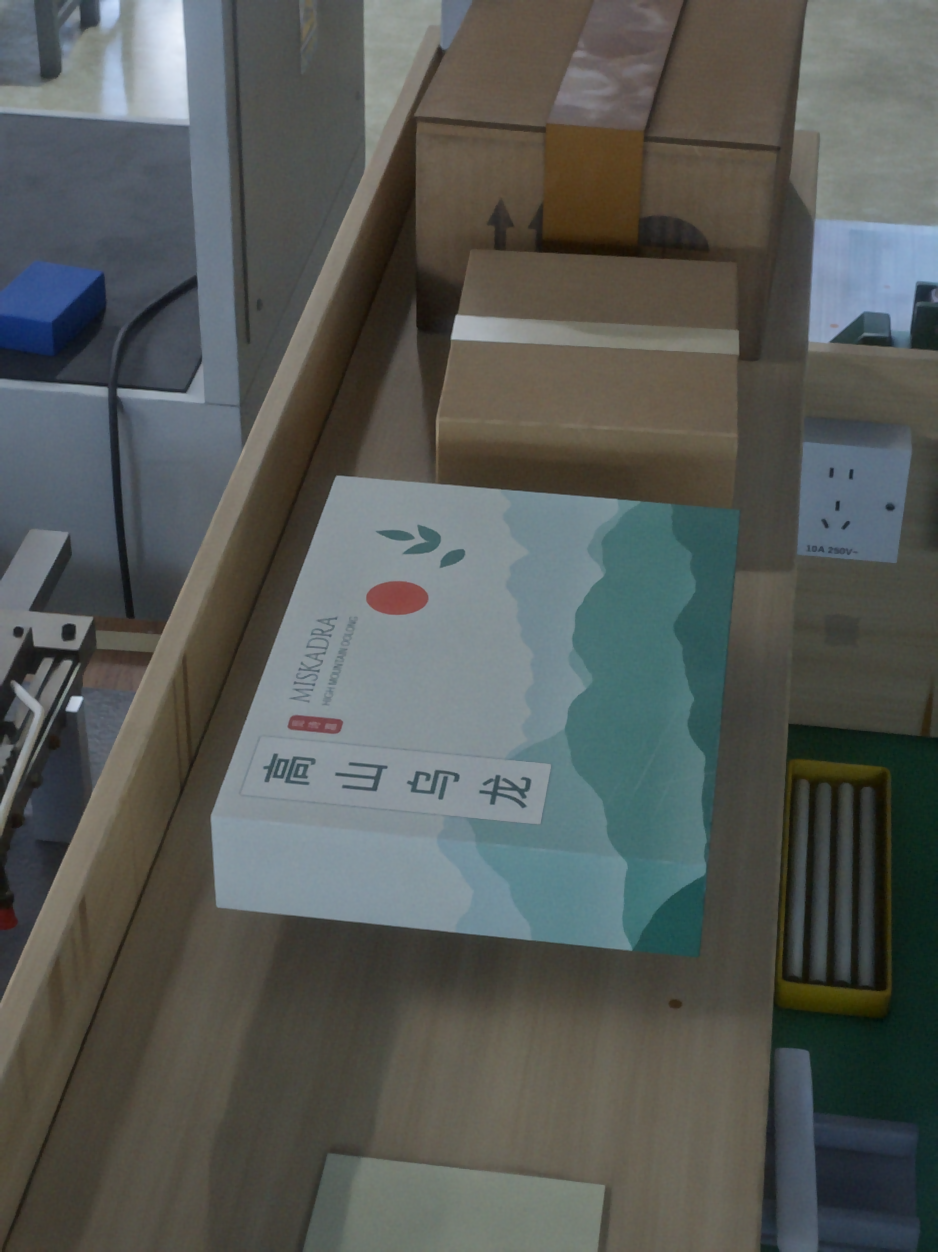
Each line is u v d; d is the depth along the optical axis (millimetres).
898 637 1674
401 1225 753
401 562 937
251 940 863
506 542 951
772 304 1287
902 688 1697
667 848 796
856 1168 1372
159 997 838
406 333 1253
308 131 2054
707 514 970
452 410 1043
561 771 829
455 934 868
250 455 1045
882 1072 1441
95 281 2008
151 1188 766
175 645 925
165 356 1966
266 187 1904
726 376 1073
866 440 1561
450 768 830
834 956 1509
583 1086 806
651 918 804
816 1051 1455
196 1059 814
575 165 1187
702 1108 798
